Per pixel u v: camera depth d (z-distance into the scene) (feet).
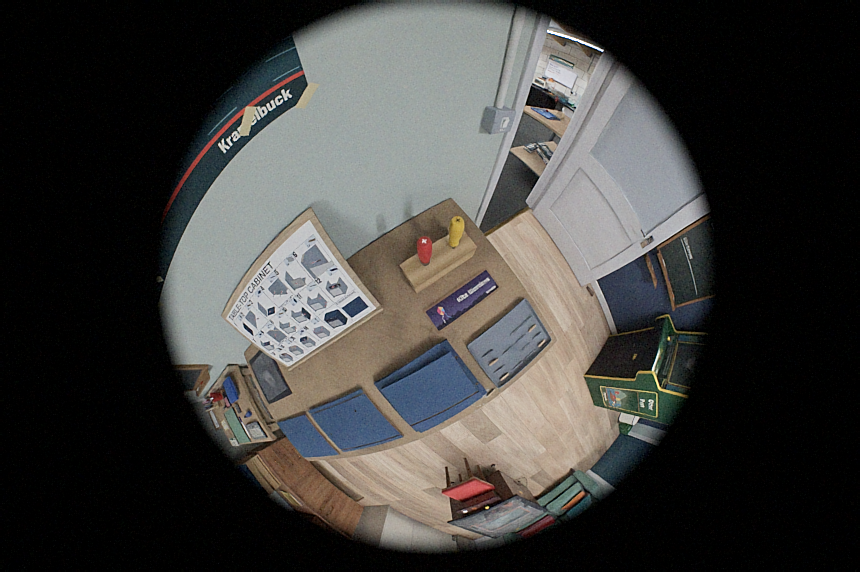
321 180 0.923
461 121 1.116
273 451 1.317
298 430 1.114
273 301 1.051
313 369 1.491
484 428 3.689
